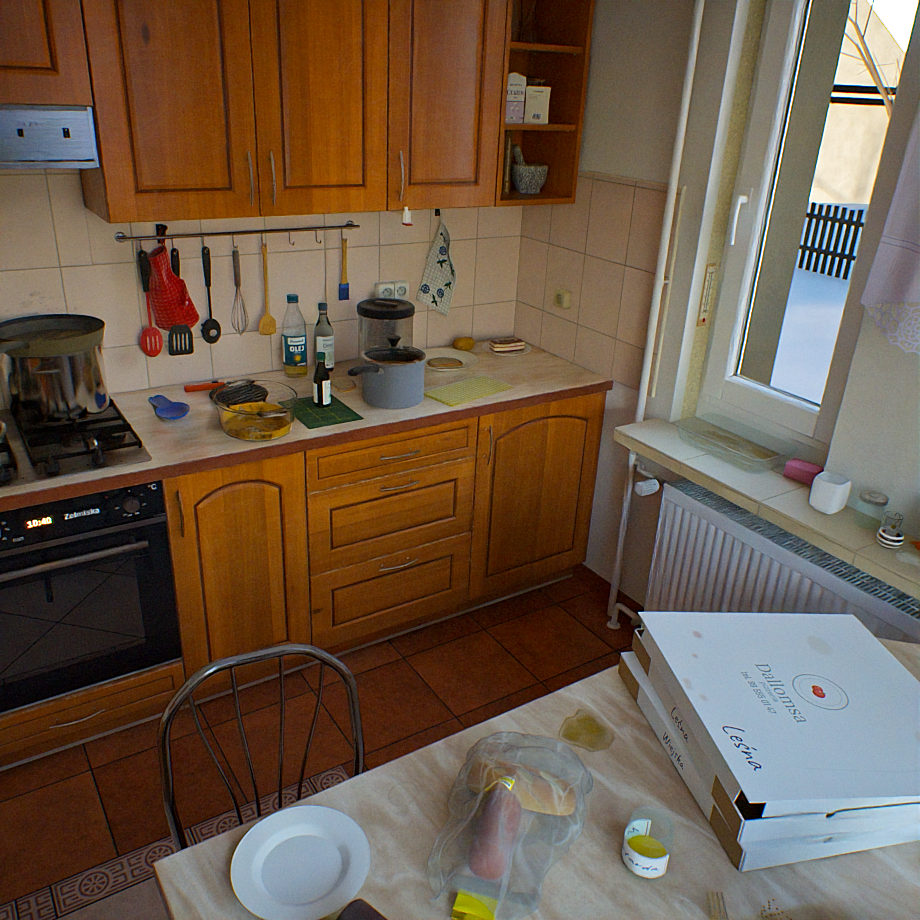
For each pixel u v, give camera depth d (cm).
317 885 112.8
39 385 218.7
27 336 229.6
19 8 185.4
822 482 217.3
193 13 204.4
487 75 253.6
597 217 283.9
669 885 116.0
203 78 211.0
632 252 273.3
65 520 207.6
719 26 230.2
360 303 276.0
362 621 274.4
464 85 250.8
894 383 207.7
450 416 259.7
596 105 275.3
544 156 296.2
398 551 272.4
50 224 232.3
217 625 244.1
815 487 219.0
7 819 216.3
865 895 116.0
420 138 249.5
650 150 259.5
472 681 274.1
